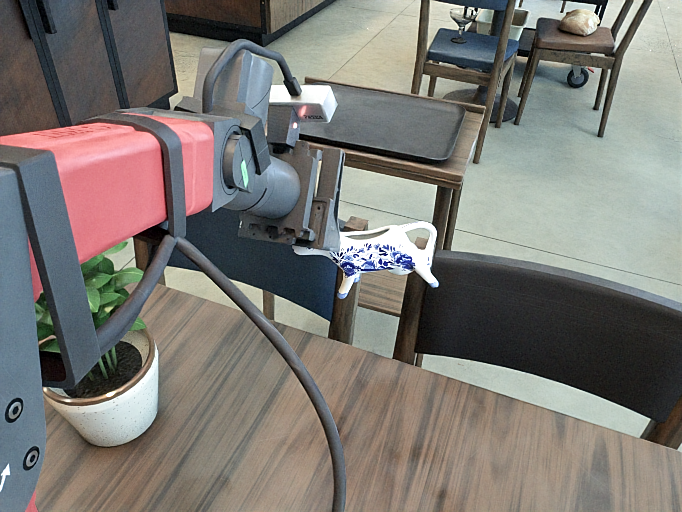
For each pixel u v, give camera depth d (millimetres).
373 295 1517
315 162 509
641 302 642
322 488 552
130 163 258
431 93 2936
